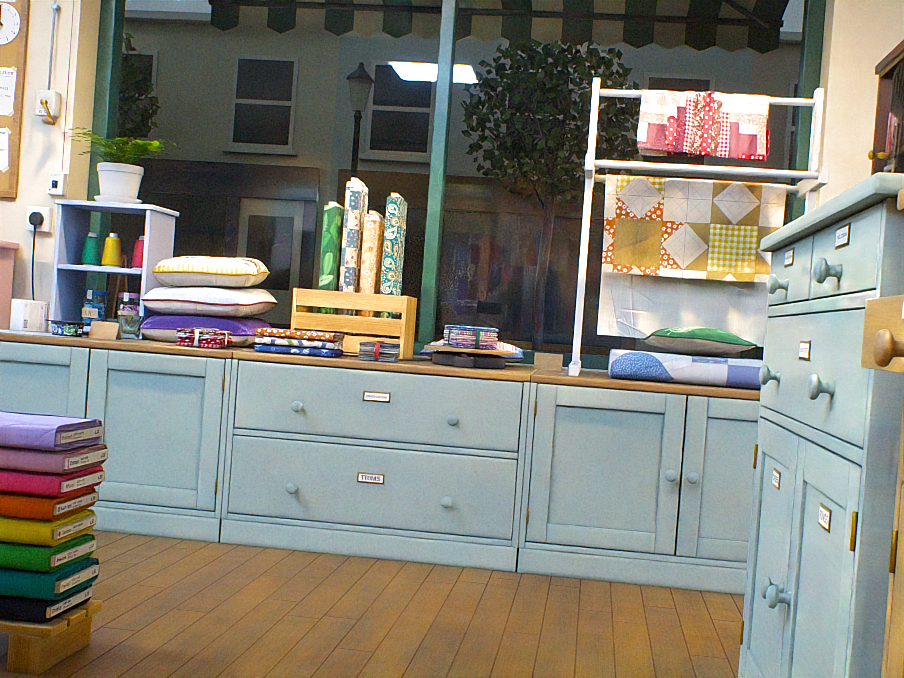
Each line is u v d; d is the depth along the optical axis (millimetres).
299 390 3276
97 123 4212
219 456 3307
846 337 1382
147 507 3335
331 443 3274
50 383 3376
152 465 3339
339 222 3624
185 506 3321
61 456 2057
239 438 3299
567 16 5188
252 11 5389
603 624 2697
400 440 3240
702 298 3615
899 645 1129
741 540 3130
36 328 3688
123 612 2497
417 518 3236
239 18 5397
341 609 2660
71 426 2112
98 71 4210
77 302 3871
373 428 3250
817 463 1500
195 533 3318
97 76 4210
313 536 3274
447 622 2613
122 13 4265
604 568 3171
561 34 5209
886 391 1236
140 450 3343
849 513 1297
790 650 1596
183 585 2776
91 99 4197
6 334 3386
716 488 3138
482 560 3214
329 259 3592
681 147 3423
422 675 2208
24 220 4086
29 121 4081
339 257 3675
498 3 5170
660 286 3633
